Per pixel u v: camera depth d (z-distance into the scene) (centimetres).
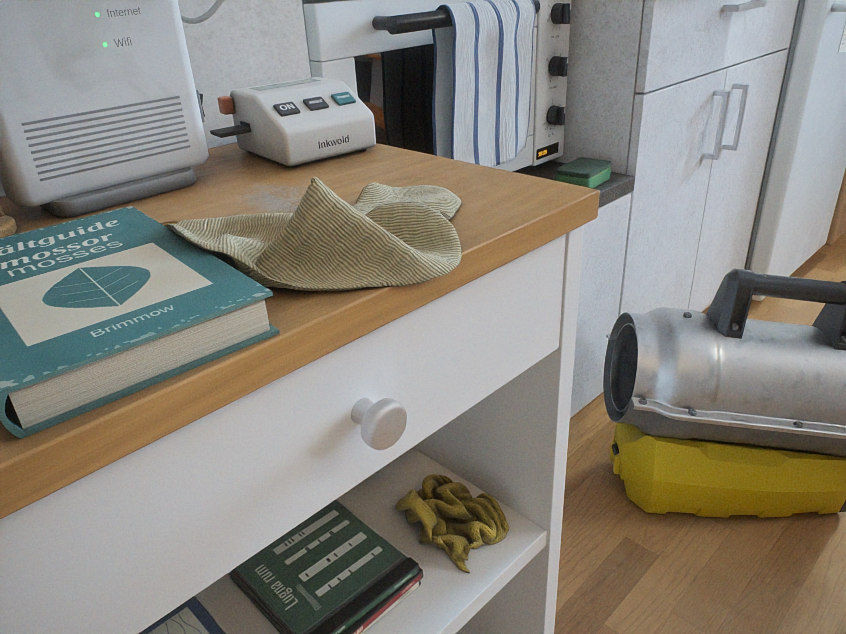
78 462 27.9
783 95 162.1
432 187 52.7
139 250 38.4
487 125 98.6
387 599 59.4
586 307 123.5
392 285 38.1
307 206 37.7
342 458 41.5
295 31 74.0
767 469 112.9
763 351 107.7
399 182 55.9
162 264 36.4
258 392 35.0
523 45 99.4
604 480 131.1
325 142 61.7
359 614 57.4
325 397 38.8
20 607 29.2
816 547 114.3
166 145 56.3
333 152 62.7
